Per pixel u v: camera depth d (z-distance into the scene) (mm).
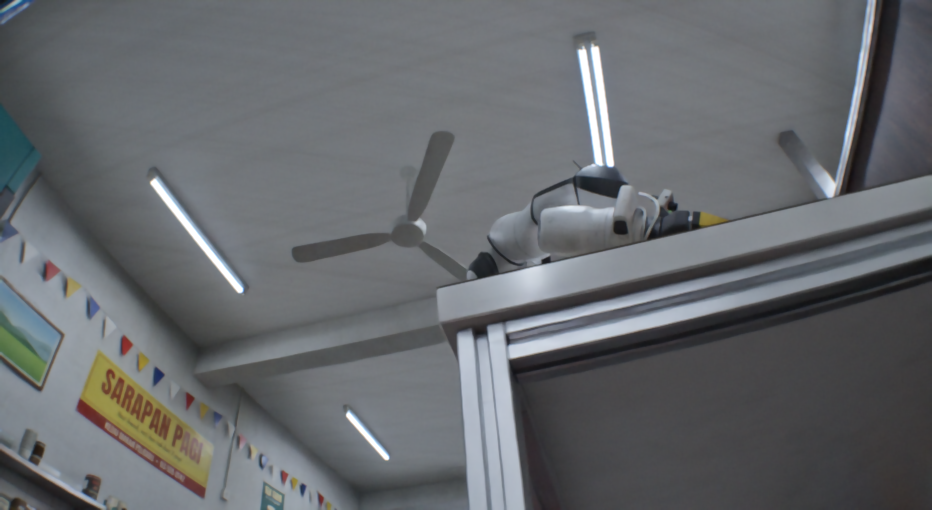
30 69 2724
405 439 6145
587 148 3436
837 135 3383
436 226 3855
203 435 4475
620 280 367
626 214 821
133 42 2715
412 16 2771
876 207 341
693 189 3710
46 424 2917
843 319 417
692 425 532
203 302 4309
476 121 3264
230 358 4553
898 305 410
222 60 2861
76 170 3288
